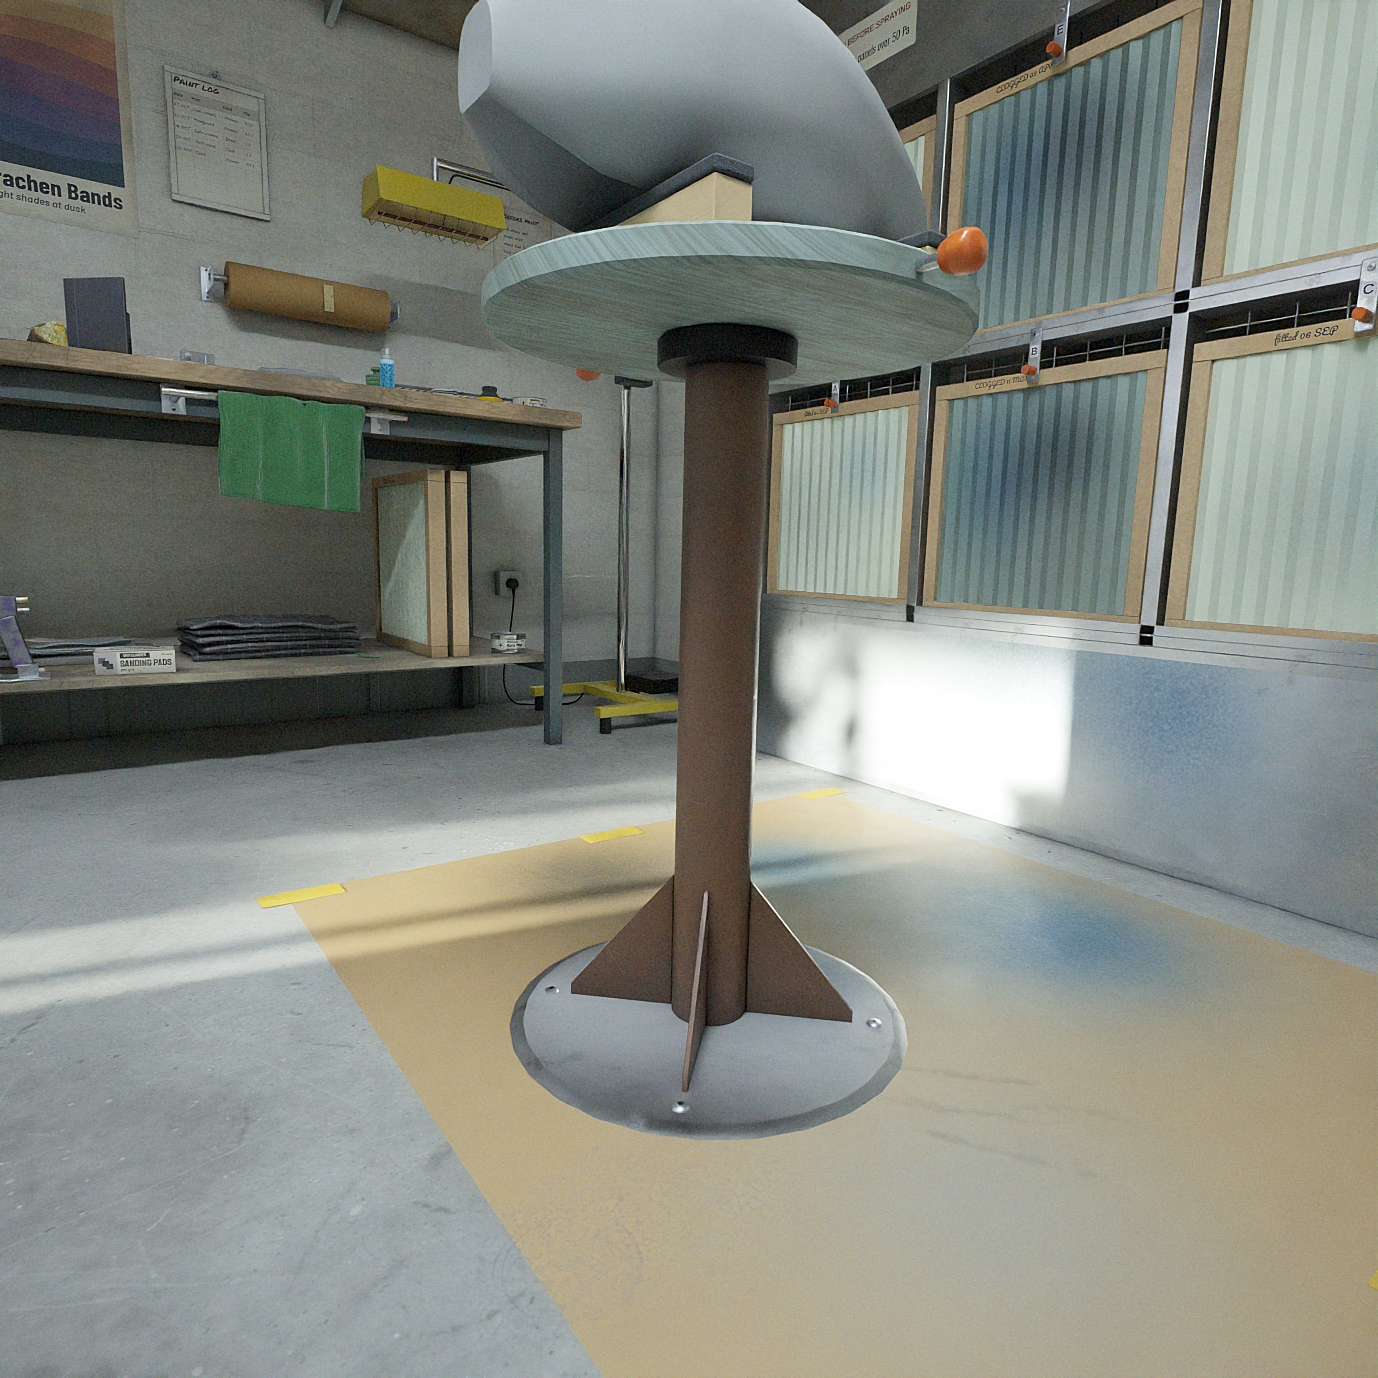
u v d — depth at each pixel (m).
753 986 1.032
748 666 0.954
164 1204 0.723
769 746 2.403
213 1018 1.006
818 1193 0.754
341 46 2.524
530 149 0.799
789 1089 0.891
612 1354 0.598
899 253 0.713
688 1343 0.608
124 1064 0.913
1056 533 1.695
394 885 1.410
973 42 1.743
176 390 1.720
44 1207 0.716
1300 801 1.374
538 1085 0.895
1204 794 1.490
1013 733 1.781
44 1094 0.861
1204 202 1.436
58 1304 0.626
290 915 1.288
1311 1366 0.602
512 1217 0.718
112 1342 0.598
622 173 0.763
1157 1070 0.950
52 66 2.158
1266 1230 0.725
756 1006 1.035
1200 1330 0.628
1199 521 1.483
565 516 3.151
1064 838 1.706
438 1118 0.840
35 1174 0.753
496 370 2.926
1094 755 1.644
